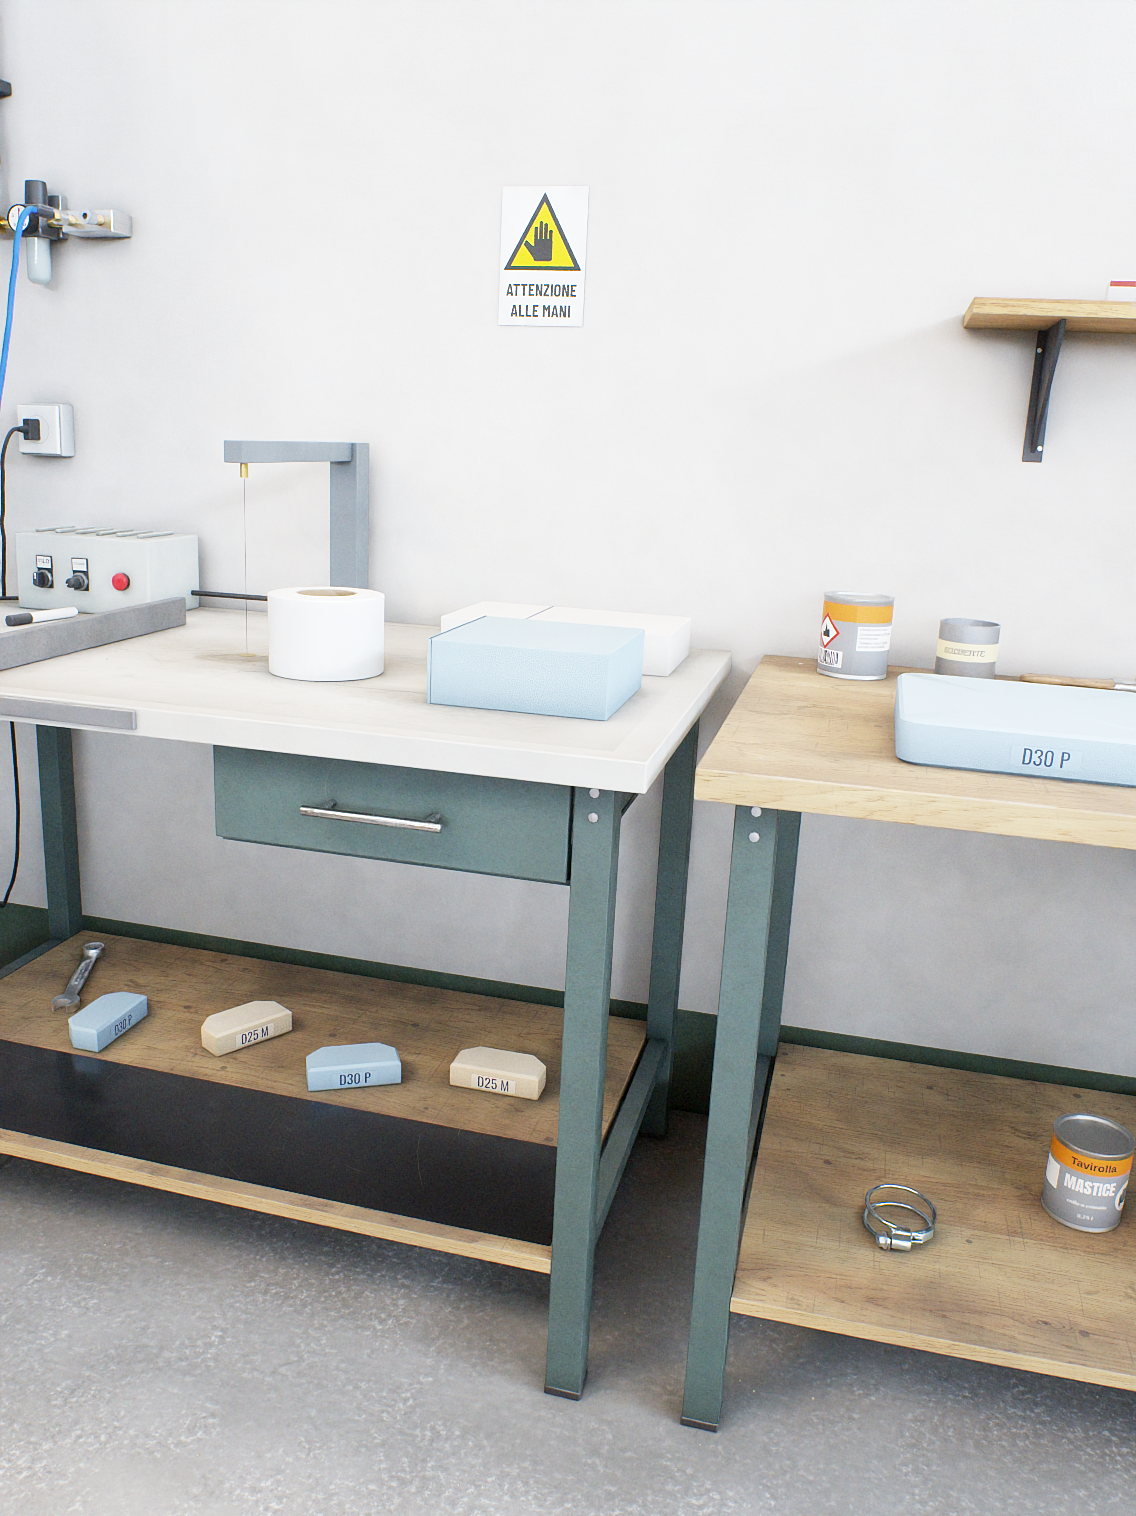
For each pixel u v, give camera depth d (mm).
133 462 2186
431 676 1476
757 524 1930
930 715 1306
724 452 1918
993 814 1180
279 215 2012
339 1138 1714
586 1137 1426
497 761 1301
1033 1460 1449
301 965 2341
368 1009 2105
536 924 2192
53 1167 1945
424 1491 1374
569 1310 1489
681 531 1964
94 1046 1909
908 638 1911
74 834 2317
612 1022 2098
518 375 1973
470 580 2074
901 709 1341
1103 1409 1532
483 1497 1370
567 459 1984
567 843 1346
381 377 2032
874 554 1895
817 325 1839
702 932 2114
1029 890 1953
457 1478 1394
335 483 2001
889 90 1738
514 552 2043
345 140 1955
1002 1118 1840
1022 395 1788
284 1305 1663
